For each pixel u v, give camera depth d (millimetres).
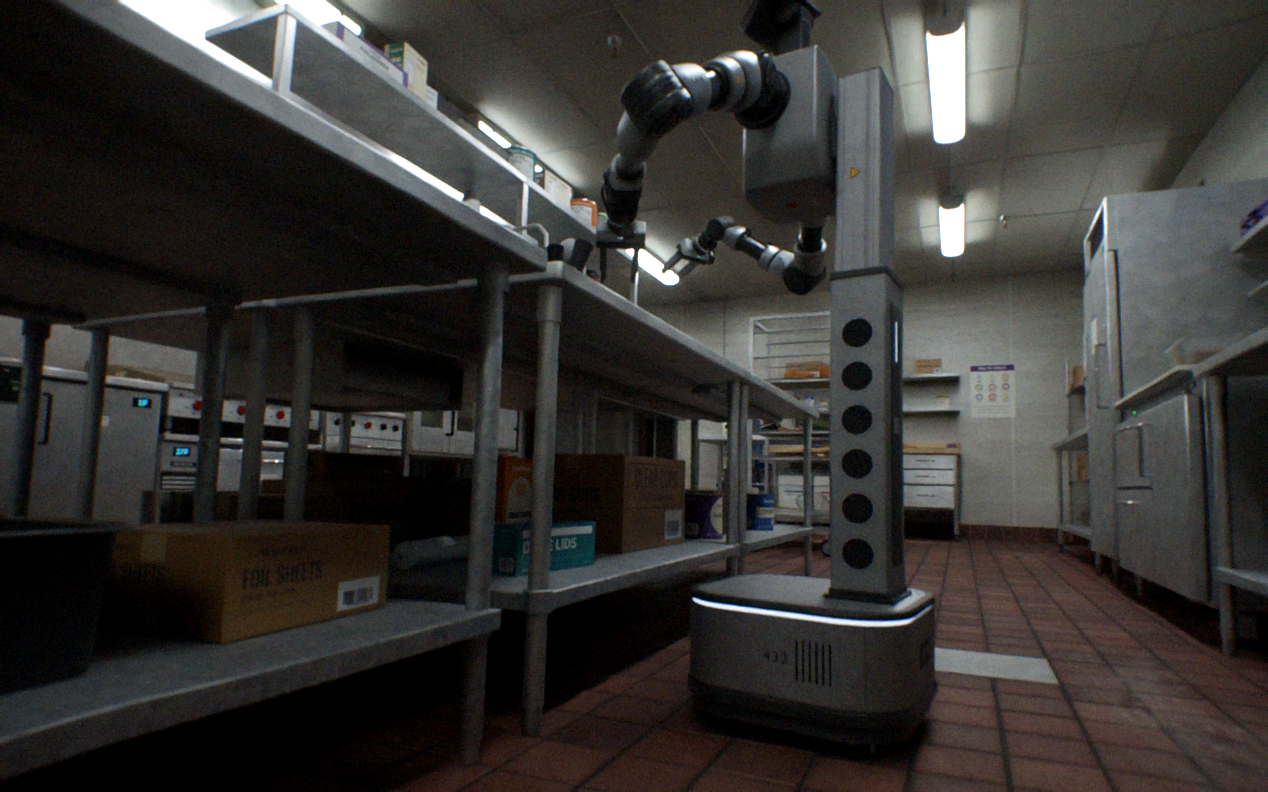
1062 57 3847
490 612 1225
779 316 5268
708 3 3508
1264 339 1784
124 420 3338
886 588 1375
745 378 2597
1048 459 7413
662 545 2420
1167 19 3529
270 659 875
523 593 1373
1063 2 3413
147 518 1971
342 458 2299
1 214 1106
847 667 1267
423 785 1123
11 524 879
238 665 842
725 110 1411
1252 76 3990
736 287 8395
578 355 2196
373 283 1446
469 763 1203
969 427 7728
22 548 710
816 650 1293
